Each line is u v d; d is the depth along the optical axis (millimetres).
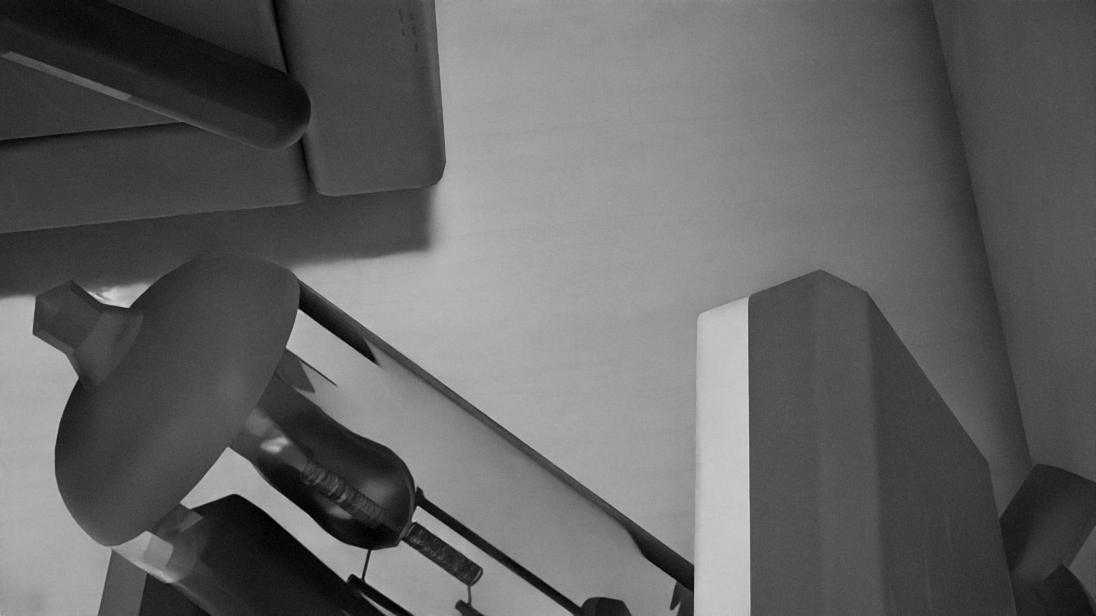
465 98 695
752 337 152
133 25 568
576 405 638
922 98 686
